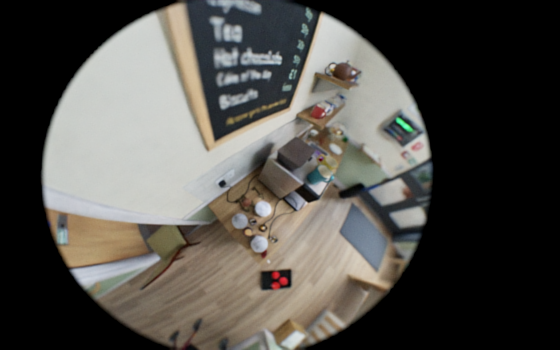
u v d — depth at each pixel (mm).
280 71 266
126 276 801
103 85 79
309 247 1290
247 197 812
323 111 547
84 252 384
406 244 755
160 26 64
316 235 1370
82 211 145
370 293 551
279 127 639
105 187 185
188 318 774
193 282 1074
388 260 847
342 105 866
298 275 1098
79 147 100
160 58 105
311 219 1503
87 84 60
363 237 1235
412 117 386
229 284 1080
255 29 124
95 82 67
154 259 1096
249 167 811
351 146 1216
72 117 69
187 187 447
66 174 96
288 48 199
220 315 834
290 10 93
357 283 836
